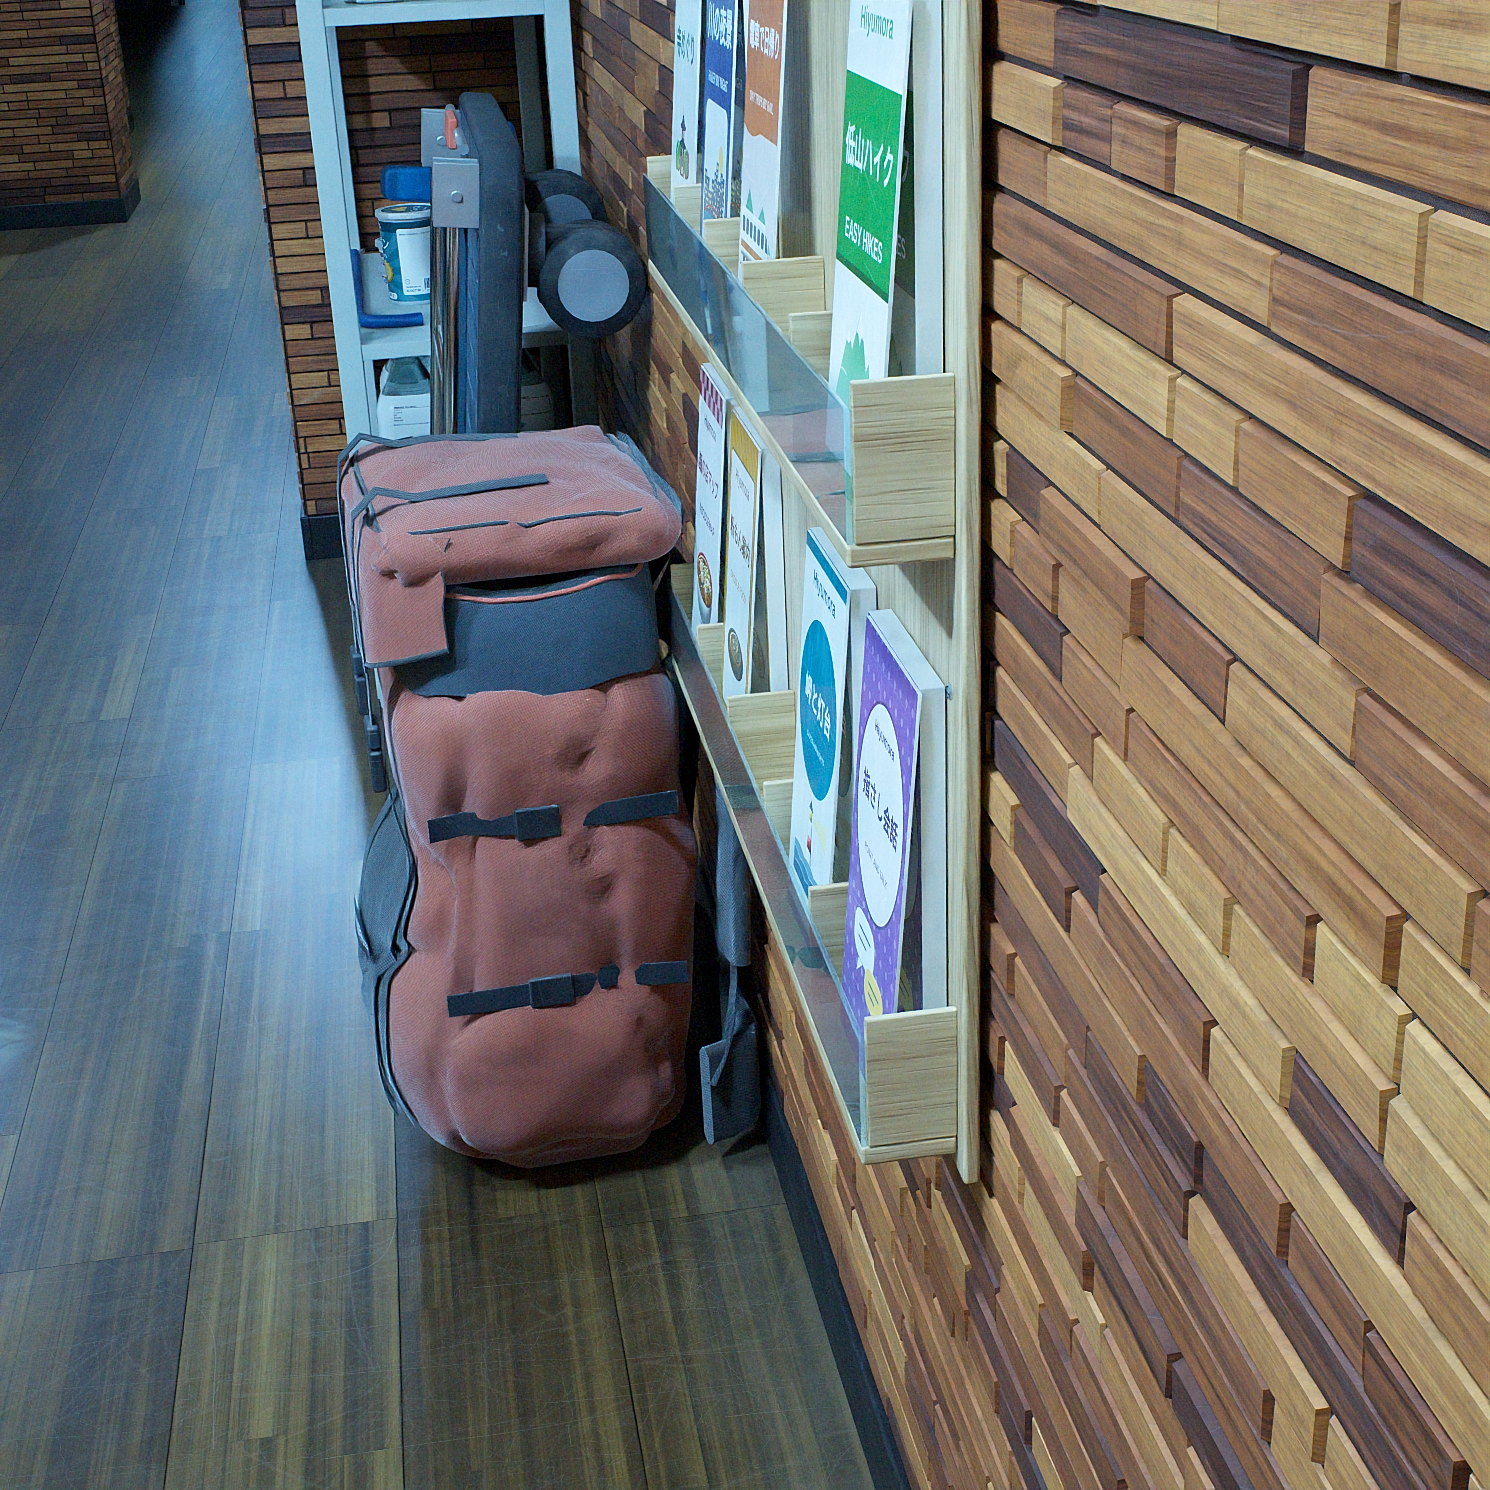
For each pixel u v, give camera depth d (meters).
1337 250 0.503
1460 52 0.435
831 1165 1.399
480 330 1.885
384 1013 1.581
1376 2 0.468
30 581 3.084
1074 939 0.779
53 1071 1.838
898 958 0.926
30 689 2.683
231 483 3.514
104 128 5.943
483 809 1.484
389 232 2.567
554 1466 1.367
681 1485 1.347
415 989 1.558
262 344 4.485
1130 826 0.701
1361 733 0.515
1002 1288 0.952
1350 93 0.490
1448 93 0.448
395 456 1.554
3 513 3.409
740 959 1.580
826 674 1.051
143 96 9.137
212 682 2.679
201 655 2.770
